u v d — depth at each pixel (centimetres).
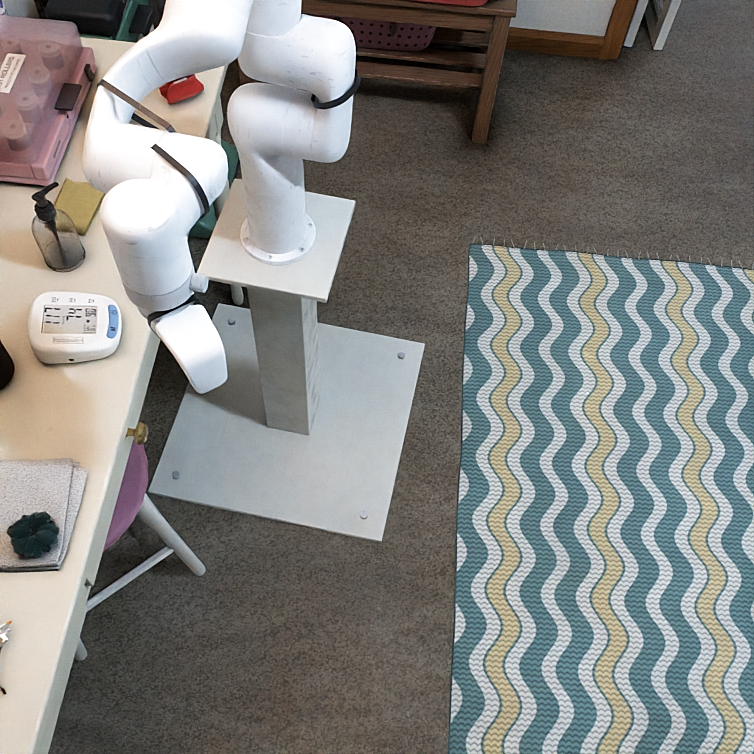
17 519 112.6
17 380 124.2
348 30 115.3
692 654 182.9
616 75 271.9
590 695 177.9
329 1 219.0
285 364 176.6
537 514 197.1
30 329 122.5
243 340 215.8
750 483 203.3
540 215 241.9
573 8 262.3
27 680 104.0
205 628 181.5
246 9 91.1
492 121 259.4
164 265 86.8
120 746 169.5
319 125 120.3
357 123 256.6
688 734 174.9
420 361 215.0
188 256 90.2
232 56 91.8
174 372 211.8
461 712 175.2
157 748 169.6
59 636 106.8
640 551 193.8
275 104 121.2
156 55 88.8
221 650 179.4
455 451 204.5
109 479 117.7
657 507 199.3
